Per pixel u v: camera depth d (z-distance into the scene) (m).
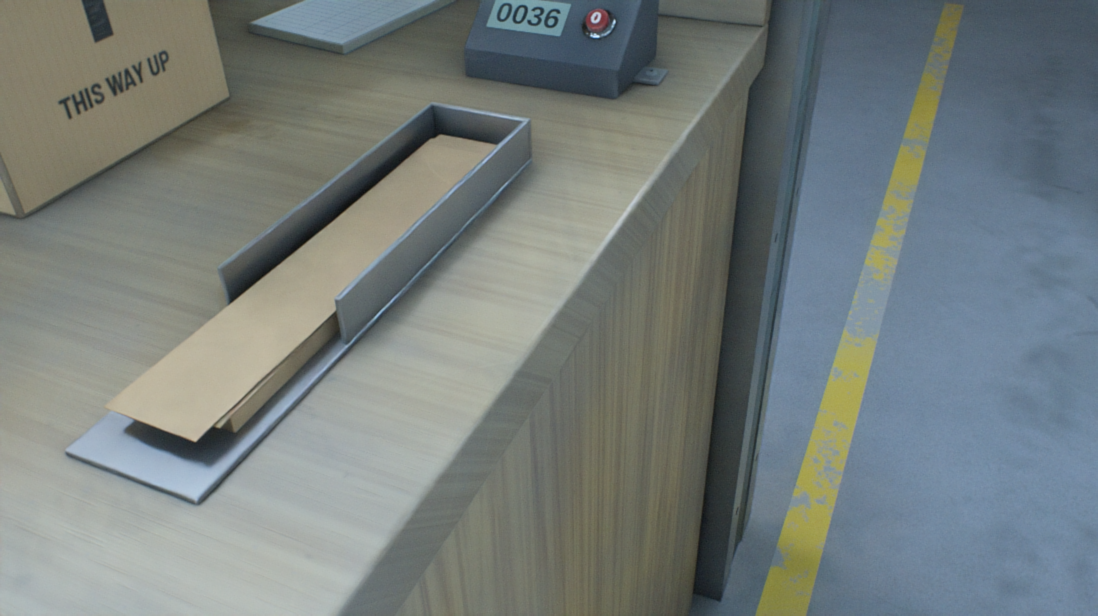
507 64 0.661
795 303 1.761
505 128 0.559
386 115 0.630
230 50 0.737
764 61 0.801
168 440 0.374
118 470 0.361
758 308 0.944
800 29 0.773
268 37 0.759
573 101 0.641
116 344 0.431
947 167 2.183
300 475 0.361
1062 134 2.308
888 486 1.383
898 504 1.355
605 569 0.706
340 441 0.376
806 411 1.519
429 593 0.403
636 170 0.558
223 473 0.359
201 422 0.364
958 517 1.332
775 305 1.063
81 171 0.555
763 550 1.293
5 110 0.502
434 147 0.554
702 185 0.716
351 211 0.495
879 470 1.410
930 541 1.299
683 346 0.788
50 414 0.393
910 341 1.660
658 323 0.684
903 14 3.037
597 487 0.628
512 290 0.459
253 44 0.746
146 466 0.362
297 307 0.425
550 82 0.654
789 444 1.459
